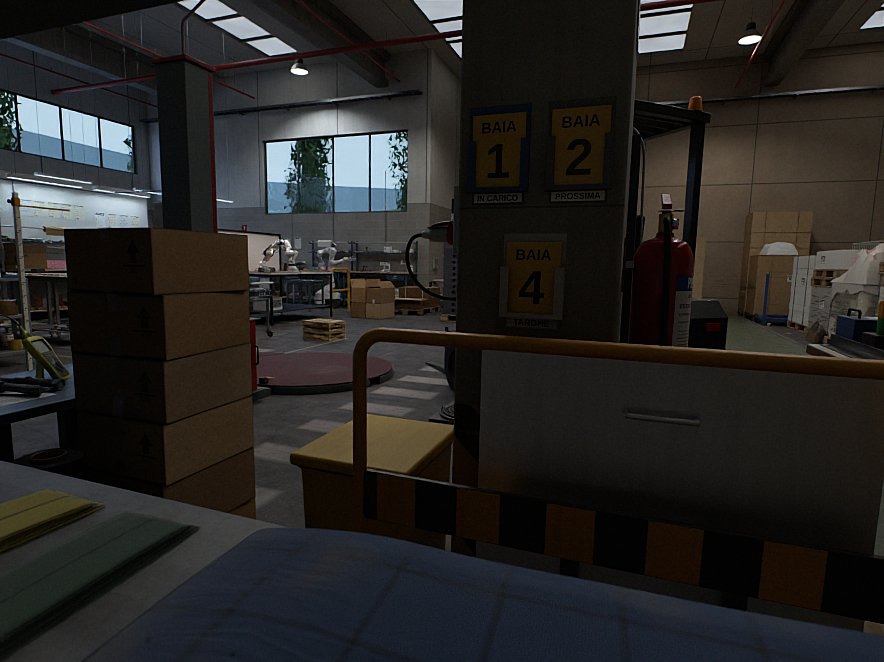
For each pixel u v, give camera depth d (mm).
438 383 4837
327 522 1496
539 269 1222
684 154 12897
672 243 1263
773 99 12121
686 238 3381
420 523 1192
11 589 286
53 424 3436
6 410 1600
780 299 11100
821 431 998
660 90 12918
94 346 1652
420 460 1462
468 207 1281
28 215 9328
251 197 14426
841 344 1531
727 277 12879
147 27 11318
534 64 1188
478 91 1239
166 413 1593
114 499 412
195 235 1661
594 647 231
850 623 1015
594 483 1161
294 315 10713
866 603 901
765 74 12119
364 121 12980
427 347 6916
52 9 368
